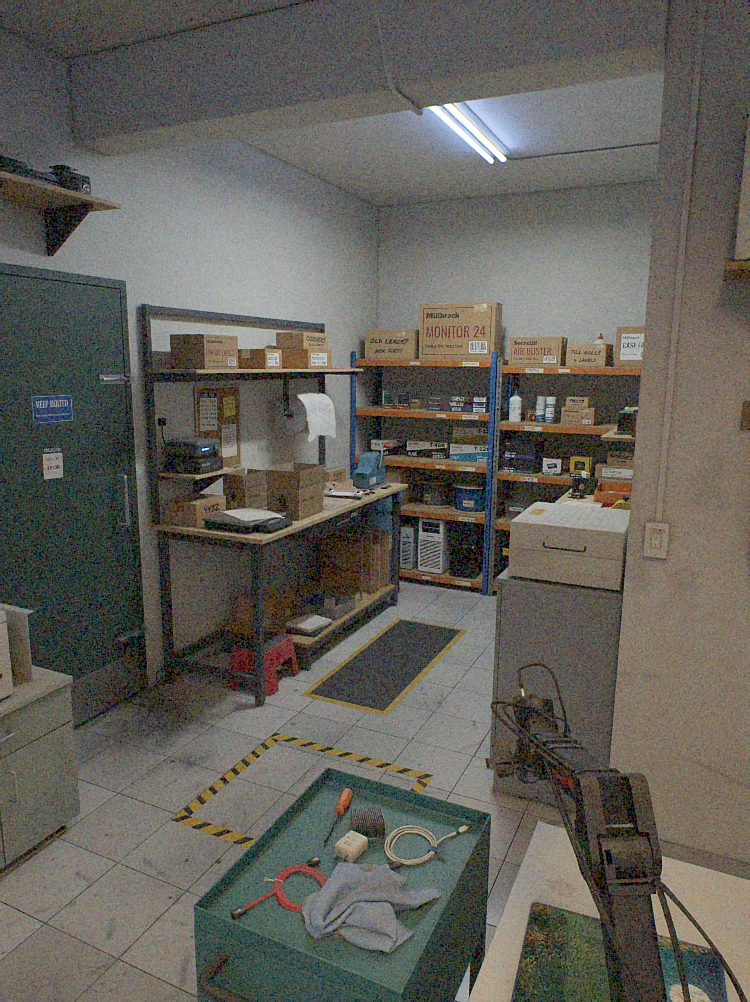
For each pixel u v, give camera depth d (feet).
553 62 7.071
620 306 16.424
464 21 7.346
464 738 10.701
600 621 8.411
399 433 19.381
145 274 11.299
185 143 9.824
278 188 14.399
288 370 13.286
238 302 13.547
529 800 9.200
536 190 16.709
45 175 8.484
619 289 16.372
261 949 3.668
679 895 4.009
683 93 6.781
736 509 7.190
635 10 6.667
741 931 3.755
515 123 12.079
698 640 7.562
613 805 2.851
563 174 15.279
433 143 13.226
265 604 13.627
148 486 11.794
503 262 17.406
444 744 10.527
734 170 6.707
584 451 17.328
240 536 11.115
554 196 16.642
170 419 12.130
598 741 8.669
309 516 12.611
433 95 7.979
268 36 8.321
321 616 14.250
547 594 8.637
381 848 4.457
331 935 3.773
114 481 11.093
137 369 11.330
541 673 8.841
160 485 12.054
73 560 10.500
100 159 10.288
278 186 14.393
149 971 6.546
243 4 8.140
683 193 6.890
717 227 6.846
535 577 8.687
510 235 17.226
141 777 9.611
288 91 8.328
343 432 17.932
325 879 4.167
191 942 6.881
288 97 8.341
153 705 11.629
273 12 8.243
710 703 7.617
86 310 10.302
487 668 13.178
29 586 9.843
